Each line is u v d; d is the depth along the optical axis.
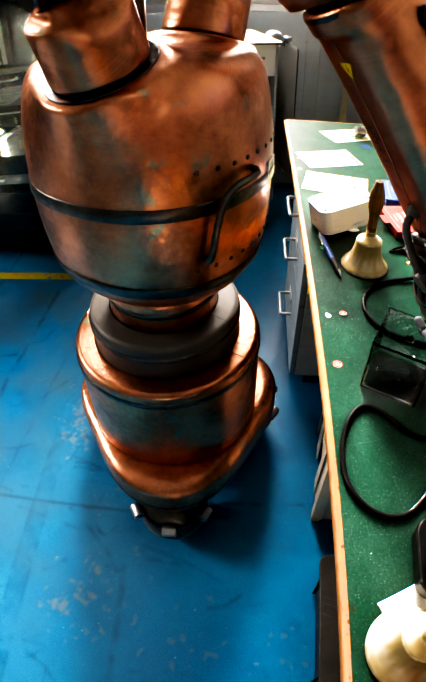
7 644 0.919
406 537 0.440
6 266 2.046
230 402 0.937
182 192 0.584
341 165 1.114
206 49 0.553
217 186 0.601
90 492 1.234
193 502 0.999
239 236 0.689
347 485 0.485
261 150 0.639
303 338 1.375
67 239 0.676
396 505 0.468
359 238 0.754
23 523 1.157
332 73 2.128
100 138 0.527
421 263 0.323
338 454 0.519
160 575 1.066
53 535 1.136
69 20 0.428
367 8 0.188
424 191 0.262
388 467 0.503
